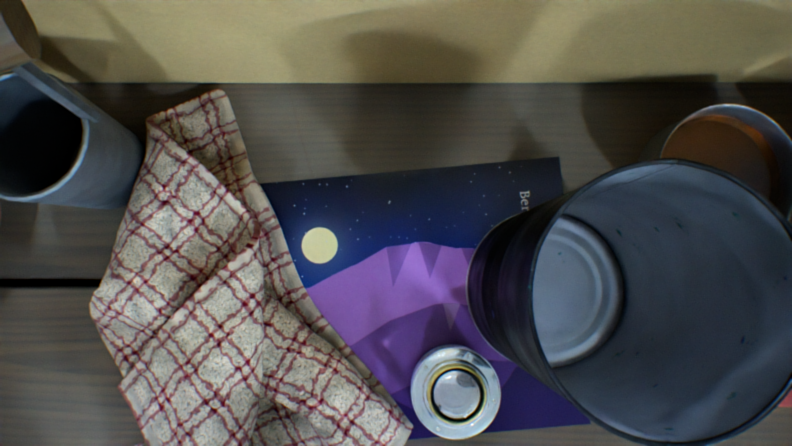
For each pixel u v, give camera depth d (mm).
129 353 427
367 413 417
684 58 408
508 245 330
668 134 426
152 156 426
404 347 448
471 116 462
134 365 415
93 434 445
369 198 457
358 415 414
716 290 324
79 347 450
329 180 458
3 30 235
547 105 462
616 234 423
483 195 456
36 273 454
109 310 410
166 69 431
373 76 444
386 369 447
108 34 369
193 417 395
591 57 407
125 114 463
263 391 417
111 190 409
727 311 312
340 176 458
